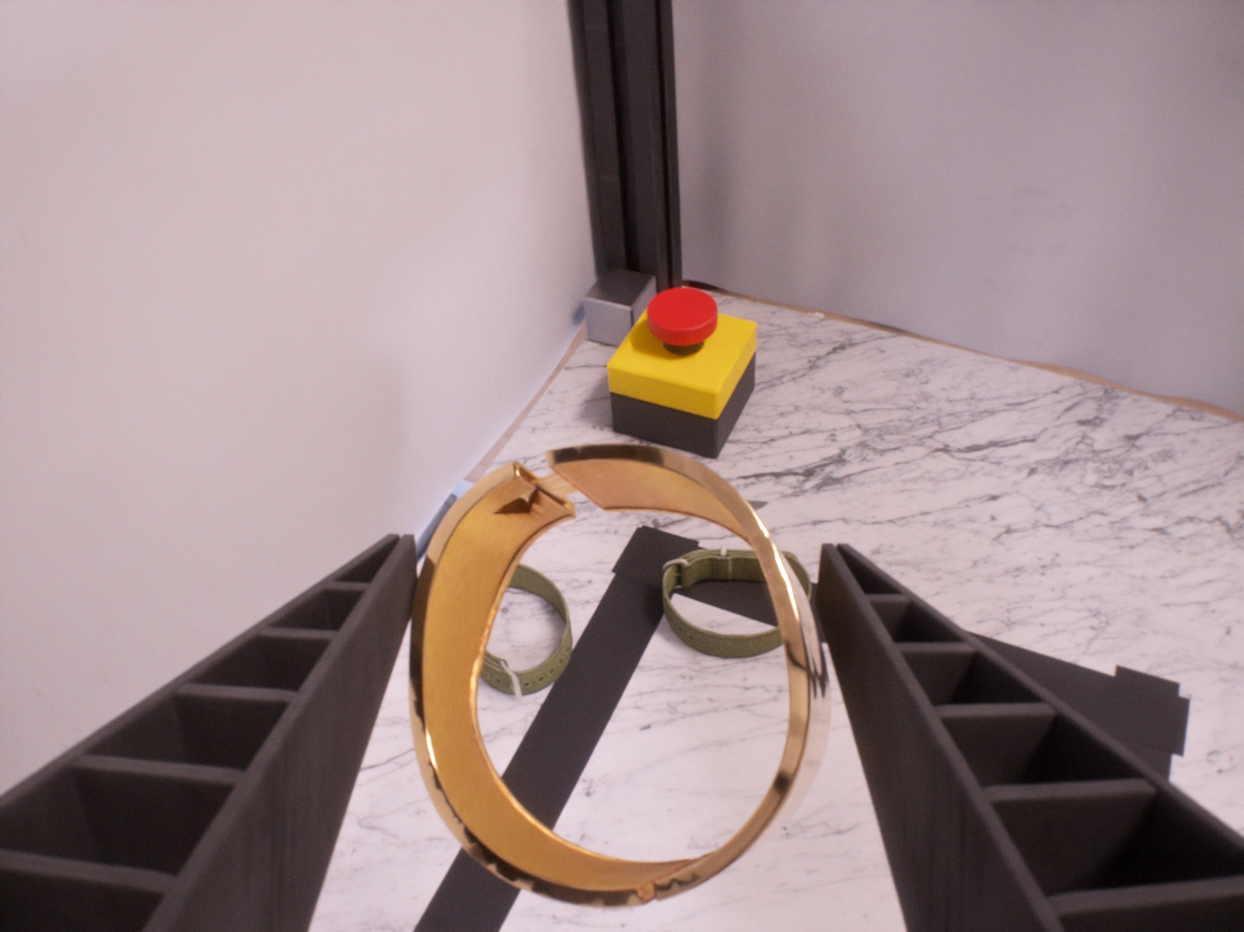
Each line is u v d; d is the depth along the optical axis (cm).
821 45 53.6
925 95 53.2
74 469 31.4
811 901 39.4
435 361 51.9
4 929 7.0
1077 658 46.3
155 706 9.5
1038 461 55.7
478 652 16.1
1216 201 48.7
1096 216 53.2
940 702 11.4
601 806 43.3
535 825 15.3
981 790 8.2
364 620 12.0
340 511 46.8
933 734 9.3
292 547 43.9
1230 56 43.4
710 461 57.8
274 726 9.9
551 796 43.8
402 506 52.8
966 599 49.4
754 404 60.9
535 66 52.5
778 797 12.5
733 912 39.4
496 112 49.9
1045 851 8.4
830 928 38.5
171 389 34.7
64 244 28.7
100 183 29.4
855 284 64.2
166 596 37.0
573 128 59.3
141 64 29.3
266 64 34.8
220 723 9.9
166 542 36.3
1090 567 50.0
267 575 42.7
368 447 48.2
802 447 58.0
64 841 8.2
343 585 12.9
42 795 8.0
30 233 27.4
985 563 50.9
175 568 37.1
